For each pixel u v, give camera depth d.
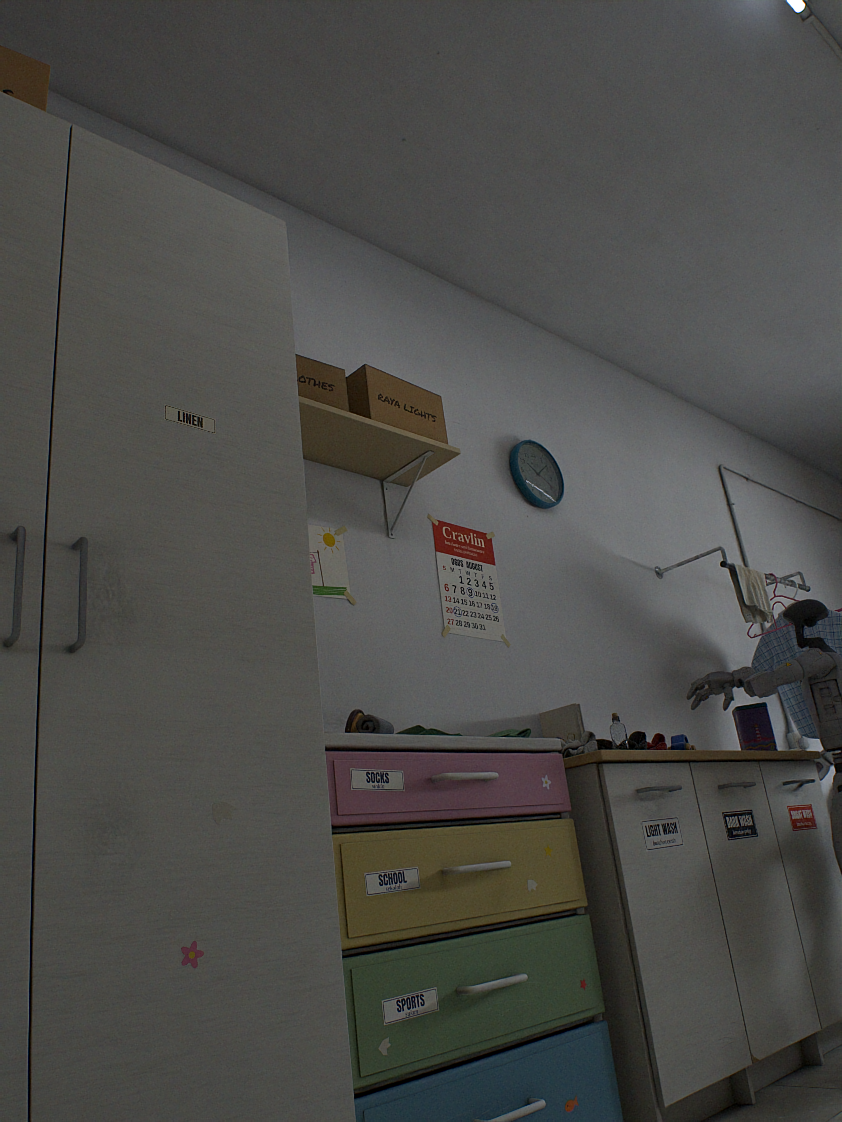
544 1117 1.597
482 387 3.156
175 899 1.184
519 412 3.261
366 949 1.504
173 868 1.198
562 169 2.787
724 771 2.376
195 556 1.406
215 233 1.701
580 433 3.510
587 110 2.572
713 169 2.856
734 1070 1.953
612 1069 1.759
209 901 1.216
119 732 1.217
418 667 2.444
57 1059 1.015
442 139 2.617
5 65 1.650
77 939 1.081
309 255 2.768
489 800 1.797
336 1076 1.245
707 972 2.014
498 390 3.219
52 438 1.309
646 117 2.620
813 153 2.830
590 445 3.529
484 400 3.135
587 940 1.846
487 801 1.792
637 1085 1.806
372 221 2.913
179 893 1.191
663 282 3.406
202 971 1.172
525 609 2.861
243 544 1.479
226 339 1.621
